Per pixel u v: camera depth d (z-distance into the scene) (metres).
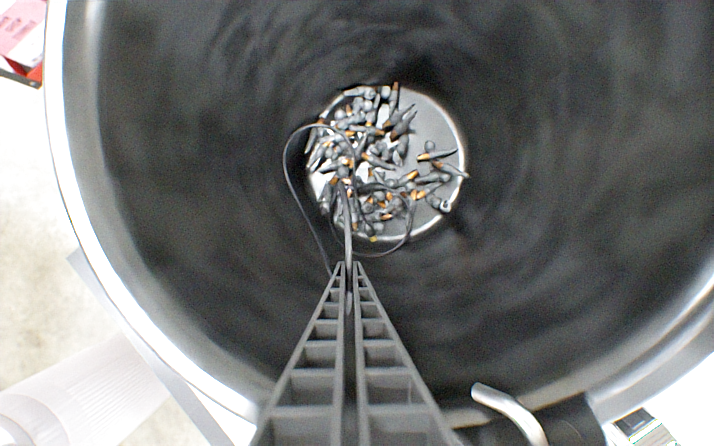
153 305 0.131
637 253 0.142
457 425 0.121
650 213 0.146
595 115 0.190
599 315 0.136
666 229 0.136
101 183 0.136
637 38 0.159
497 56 0.254
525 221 0.229
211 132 0.214
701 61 0.135
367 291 0.129
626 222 0.155
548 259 0.186
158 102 0.171
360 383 0.078
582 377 0.120
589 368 0.121
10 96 1.258
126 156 0.150
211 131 0.214
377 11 0.263
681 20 0.140
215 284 0.161
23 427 0.687
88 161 0.135
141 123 0.161
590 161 0.191
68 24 0.131
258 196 0.259
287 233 0.269
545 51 0.214
